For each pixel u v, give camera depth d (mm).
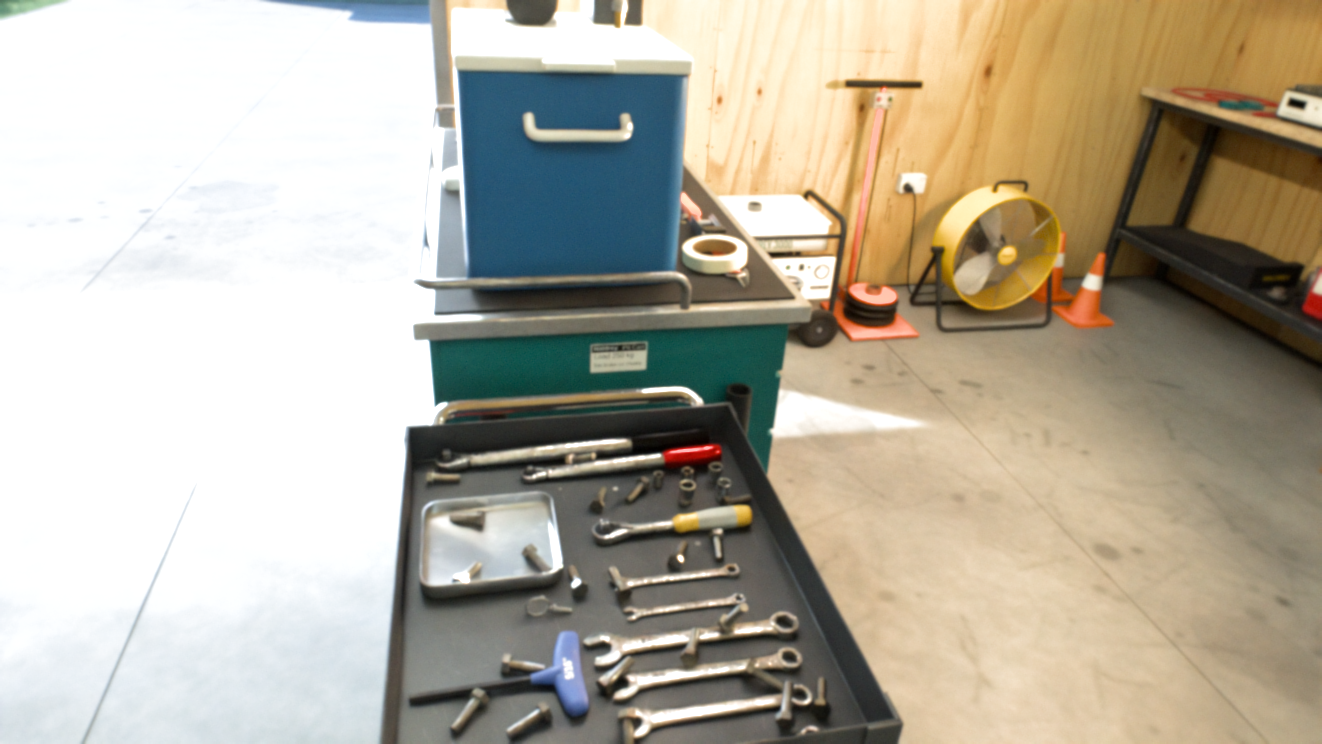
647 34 1391
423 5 12370
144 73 7063
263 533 2163
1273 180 3548
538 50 1181
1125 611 2093
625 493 1107
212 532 2156
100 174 4646
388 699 757
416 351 3063
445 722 787
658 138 1241
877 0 3220
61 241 3781
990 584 2151
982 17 3344
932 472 2574
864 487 2486
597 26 1446
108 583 1982
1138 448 2763
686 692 832
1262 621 2091
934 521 2364
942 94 3464
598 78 1181
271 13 10715
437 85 2972
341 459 2461
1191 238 3610
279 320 3218
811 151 3456
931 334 3437
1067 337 3487
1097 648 1980
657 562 994
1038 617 2058
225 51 8173
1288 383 3236
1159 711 1829
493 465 1145
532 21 1401
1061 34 3453
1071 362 3287
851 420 2813
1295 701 1875
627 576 971
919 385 3053
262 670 1788
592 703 815
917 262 3828
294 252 3819
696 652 852
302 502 2280
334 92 6822
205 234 3951
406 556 979
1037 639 1994
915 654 1931
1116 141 3754
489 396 1305
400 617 891
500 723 789
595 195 1261
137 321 3146
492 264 1277
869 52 3311
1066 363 3276
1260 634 2051
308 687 1757
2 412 2575
